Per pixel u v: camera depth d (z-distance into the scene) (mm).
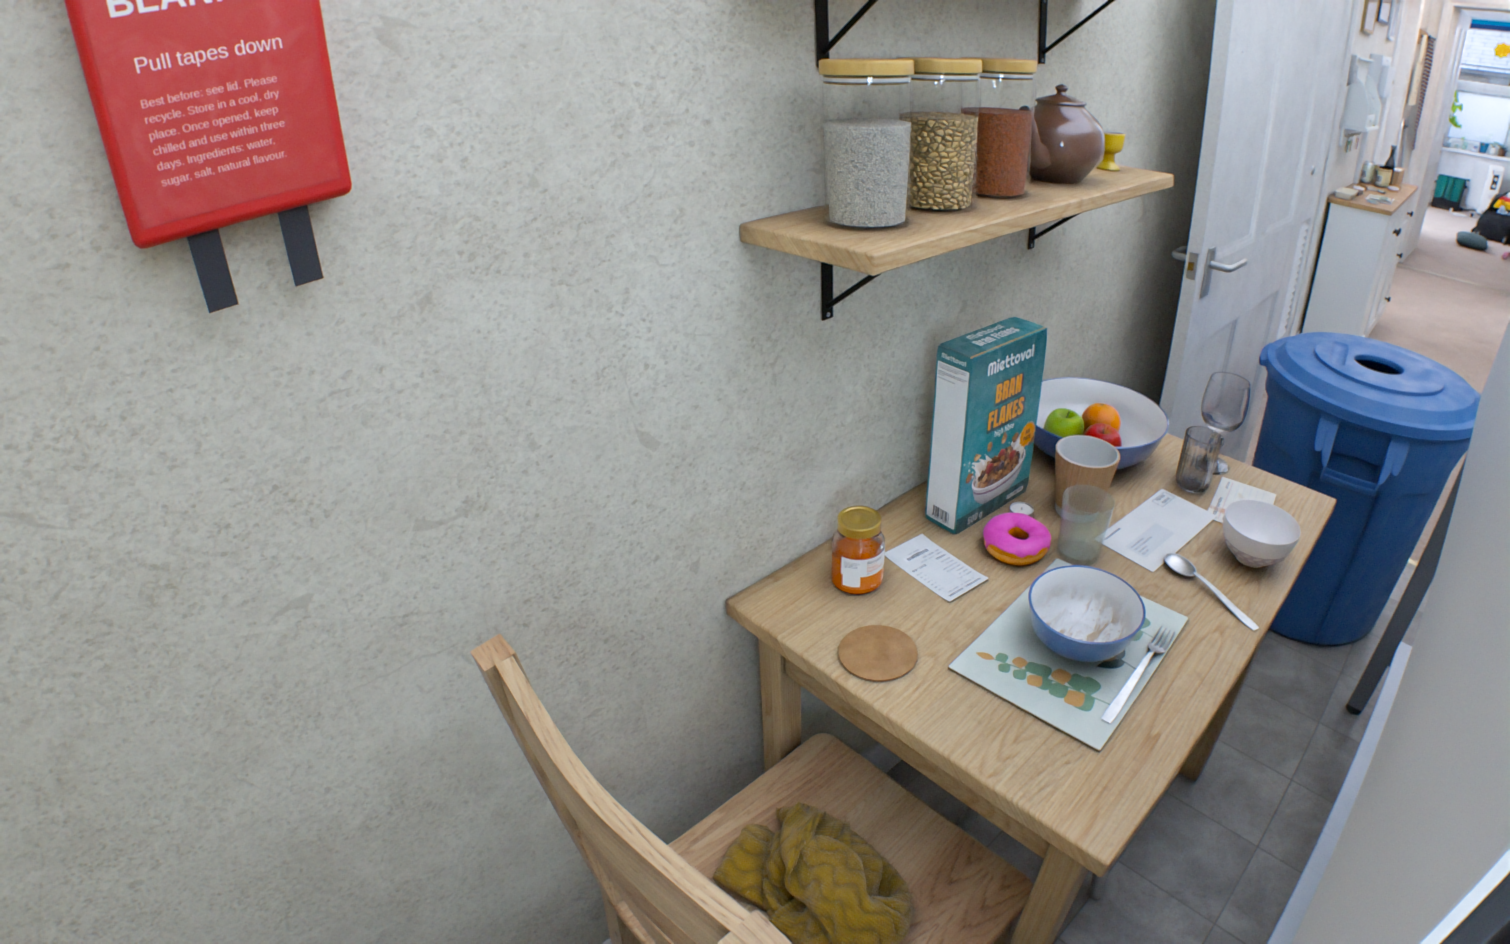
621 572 934
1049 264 1371
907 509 1240
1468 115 7088
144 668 581
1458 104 7130
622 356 827
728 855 972
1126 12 1283
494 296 705
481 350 715
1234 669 873
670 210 800
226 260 507
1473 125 7085
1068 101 1002
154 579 568
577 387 803
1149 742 795
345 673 725
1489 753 258
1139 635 940
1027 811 739
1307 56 1644
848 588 1060
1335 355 1719
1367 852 398
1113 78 1324
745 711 1213
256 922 733
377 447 676
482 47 607
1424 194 5089
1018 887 930
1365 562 1639
